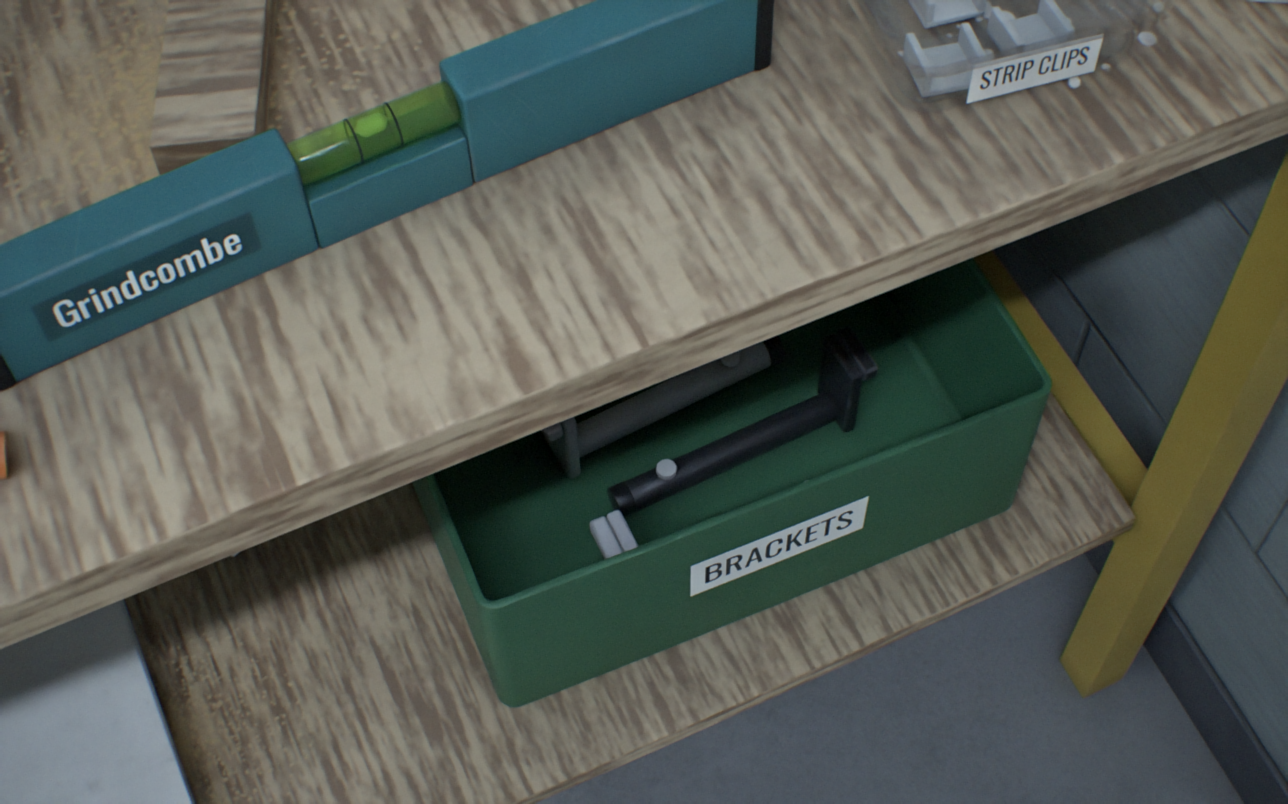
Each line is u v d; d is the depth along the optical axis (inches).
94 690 40.26
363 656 42.80
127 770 39.14
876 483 39.90
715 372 46.12
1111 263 47.35
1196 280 43.38
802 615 43.36
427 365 21.76
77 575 20.16
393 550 44.45
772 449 45.45
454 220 23.05
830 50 24.75
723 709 42.00
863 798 51.19
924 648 53.89
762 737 52.31
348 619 43.37
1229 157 39.81
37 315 20.87
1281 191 33.29
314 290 22.43
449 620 43.35
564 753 41.38
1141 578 45.91
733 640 43.00
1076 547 44.39
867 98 24.23
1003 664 53.54
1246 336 36.56
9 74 24.75
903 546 43.67
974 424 39.55
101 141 23.97
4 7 25.60
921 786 51.37
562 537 44.37
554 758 41.31
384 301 22.32
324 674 42.53
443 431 21.30
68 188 23.49
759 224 22.96
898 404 46.52
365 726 41.76
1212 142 24.30
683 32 23.02
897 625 43.18
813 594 43.68
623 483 44.27
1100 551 54.29
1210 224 41.74
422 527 44.82
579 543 44.27
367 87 24.43
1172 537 43.70
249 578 44.01
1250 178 39.31
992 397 43.54
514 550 44.17
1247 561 46.10
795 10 25.22
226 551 21.21
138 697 40.17
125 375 21.72
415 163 22.38
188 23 24.16
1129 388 49.09
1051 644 53.89
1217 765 51.52
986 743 52.10
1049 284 51.49
